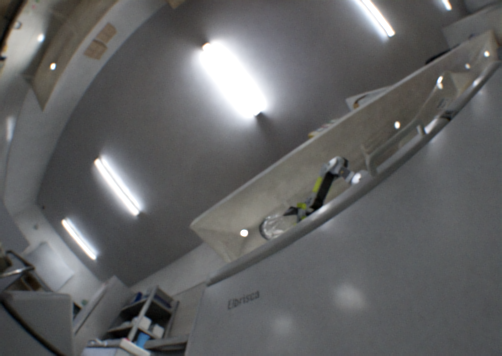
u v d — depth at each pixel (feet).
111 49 5.588
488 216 0.308
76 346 2.877
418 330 0.283
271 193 4.929
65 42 2.909
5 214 2.793
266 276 0.941
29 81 3.014
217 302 0.974
